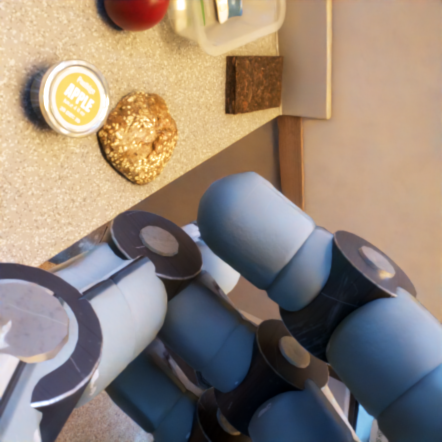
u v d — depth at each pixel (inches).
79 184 18.68
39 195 17.23
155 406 2.71
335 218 33.44
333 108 28.63
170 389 2.76
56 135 17.13
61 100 15.03
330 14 25.14
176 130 21.04
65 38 16.27
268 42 27.37
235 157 37.00
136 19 16.48
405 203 28.81
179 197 45.52
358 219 32.05
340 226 33.53
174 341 2.46
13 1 14.29
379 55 24.84
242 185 2.17
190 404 2.73
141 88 20.04
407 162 27.20
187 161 24.12
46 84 14.35
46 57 15.87
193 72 22.57
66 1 15.86
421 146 26.06
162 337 2.51
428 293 31.33
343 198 31.96
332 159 30.80
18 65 15.09
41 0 15.08
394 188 28.77
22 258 17.34
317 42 26.26
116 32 18.07
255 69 25.66
